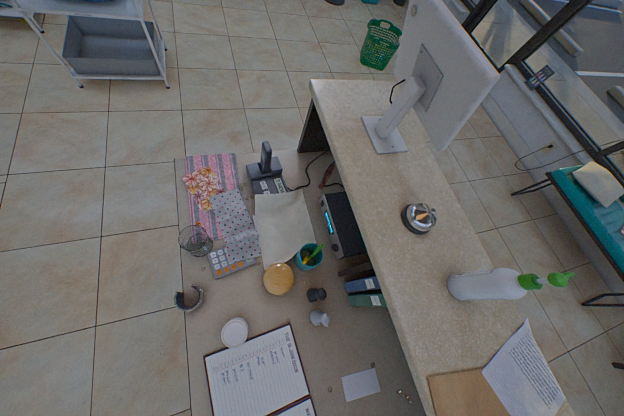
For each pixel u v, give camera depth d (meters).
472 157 2.363
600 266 2.057
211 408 0.574
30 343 1.107
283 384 0.617
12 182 1.370
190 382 0.588
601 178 1.755
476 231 1.977
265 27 2.507
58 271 1.243
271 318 0.686
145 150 1.632
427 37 0.434
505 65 2.453
